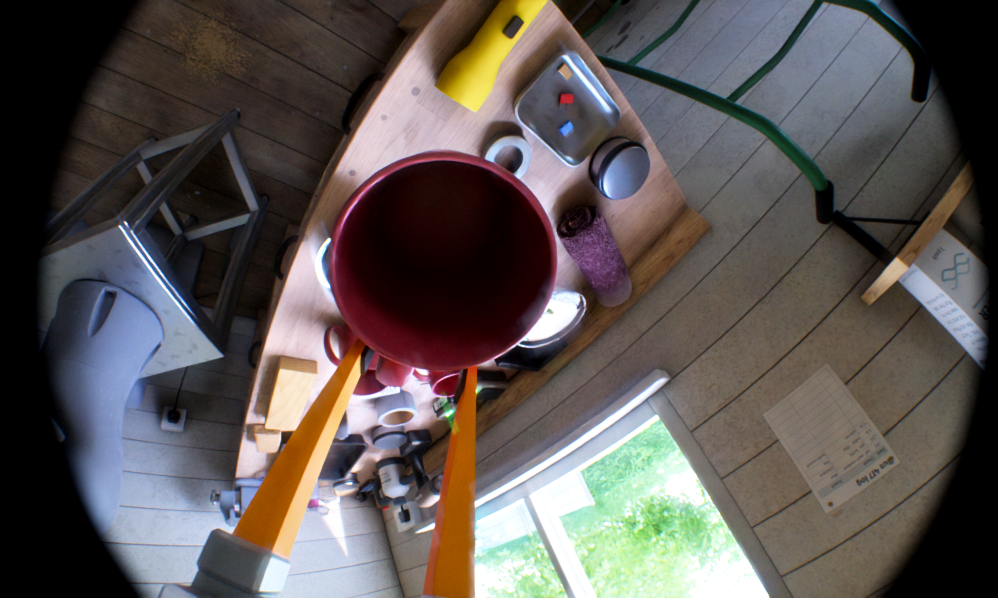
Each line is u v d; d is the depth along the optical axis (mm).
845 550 280
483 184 185
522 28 257
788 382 435
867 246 374
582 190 494
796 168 489
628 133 444
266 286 1288
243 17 601
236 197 969
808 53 479
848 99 414
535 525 698
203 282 1108
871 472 296
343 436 616
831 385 381
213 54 624
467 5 254
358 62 865
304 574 784
